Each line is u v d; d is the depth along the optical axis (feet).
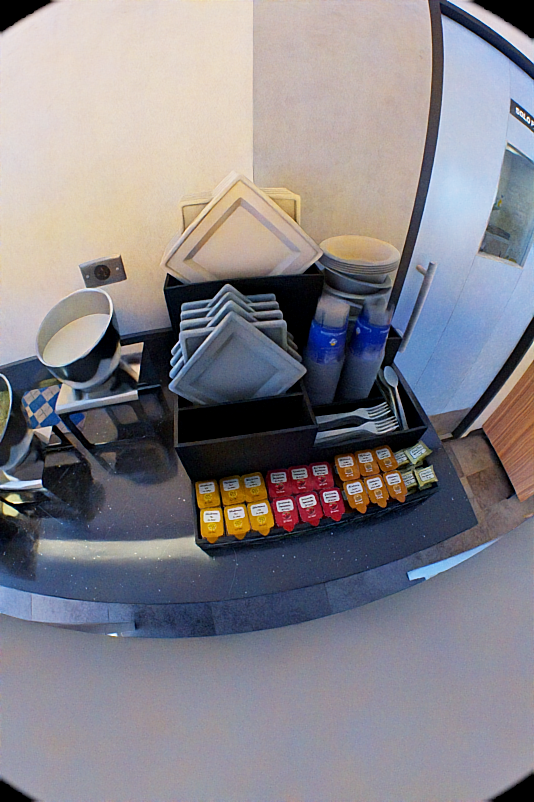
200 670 0.546
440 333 3.081
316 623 1.178
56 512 1.543
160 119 0.996
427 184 1.479
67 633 1.008
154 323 2.202
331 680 0.351
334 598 3.696
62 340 1.467
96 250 1.590
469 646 0.258
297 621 3.483
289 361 1.371
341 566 1.415
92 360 1.372
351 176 1.463
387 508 1.441
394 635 0.529
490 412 4.902
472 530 4.180
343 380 1.668
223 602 3.677
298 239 1.326
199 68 0.746
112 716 0.200
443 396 4.285
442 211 1.820
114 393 1.564
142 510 1.614
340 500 1.433
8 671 0.221
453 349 3.360
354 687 0.289
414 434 1.576
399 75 0.754
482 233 1.970
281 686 0.371
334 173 1.444
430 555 3.999
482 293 2.613
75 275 1.683
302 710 0.246
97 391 1.575
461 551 3.955
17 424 1.282
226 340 1.266
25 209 1.141
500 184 9.116
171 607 3.568
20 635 0.612
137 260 1.744
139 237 1.613
